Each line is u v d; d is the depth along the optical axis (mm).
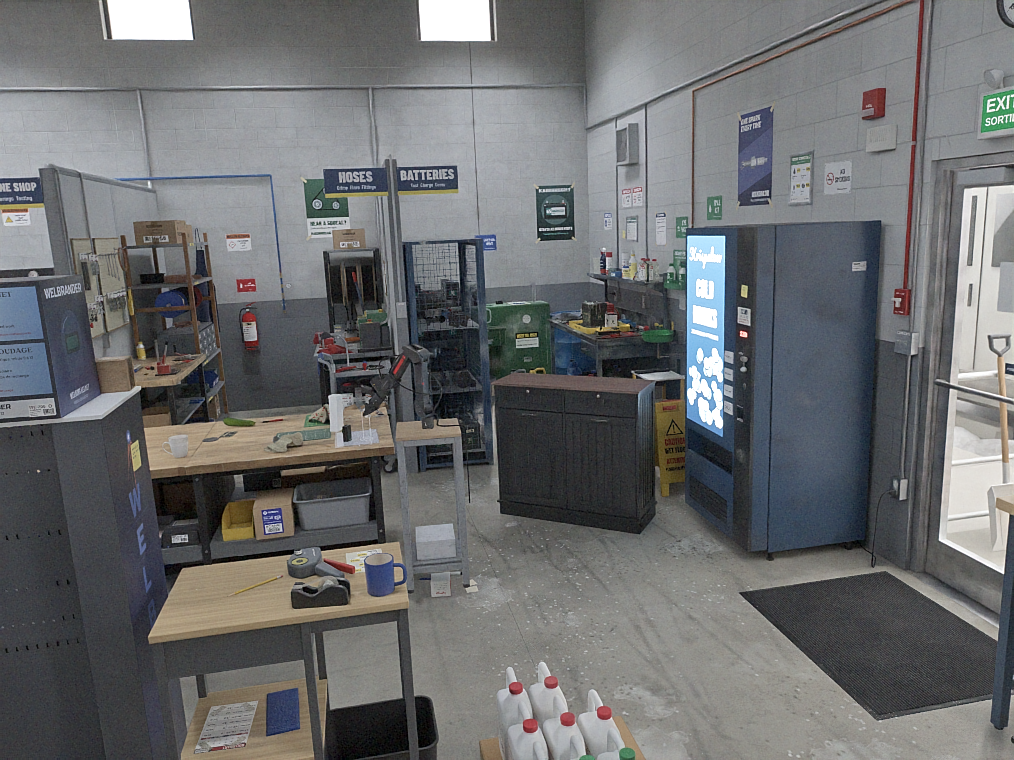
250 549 3839
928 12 3503
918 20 3597
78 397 1996
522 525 4834
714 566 4149
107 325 5861
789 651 3311
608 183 8020
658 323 6917
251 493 4520
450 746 2799
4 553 2004
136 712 2067
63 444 1903
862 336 3998
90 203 5783
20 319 1822
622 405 4509
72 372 1968
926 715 2854
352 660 3391
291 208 8092
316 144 8025
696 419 4594
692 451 4710
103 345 5799
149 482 2286
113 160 7663
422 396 3763
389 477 5894
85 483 1931
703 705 2970
